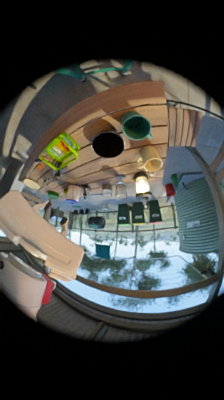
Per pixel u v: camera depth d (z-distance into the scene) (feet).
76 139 0.880
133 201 10.092
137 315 0.936
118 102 0.437
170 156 3.370
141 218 9.365
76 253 0.462
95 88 0.831
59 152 1.008
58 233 0.434
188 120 0.704
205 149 2.019
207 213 3.312
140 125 0.671
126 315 1.022
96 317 0.889
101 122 0.682
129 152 1.132
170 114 0.780
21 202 0.284
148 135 0.612
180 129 1.019
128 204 11.243
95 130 0.785
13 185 2.659
